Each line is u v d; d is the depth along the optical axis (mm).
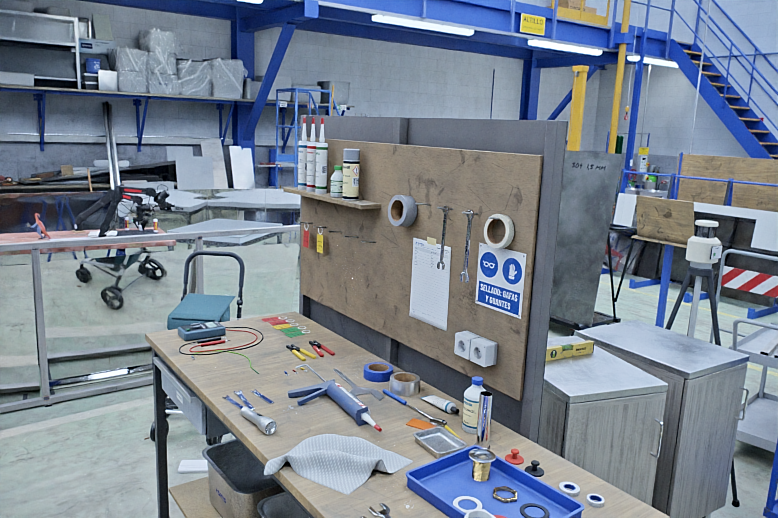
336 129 2814
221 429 2387
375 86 10667
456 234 2140
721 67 11805
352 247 2685
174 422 3879
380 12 8072
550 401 2392
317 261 2944
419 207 2291
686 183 7930
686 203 4974
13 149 7831
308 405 2111
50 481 3207
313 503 1569
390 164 2413
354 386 2267
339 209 2745
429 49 11166
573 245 5714
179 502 2770
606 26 10695
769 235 6887
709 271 3226
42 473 3275
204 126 9136
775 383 4889
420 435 1908
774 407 4085
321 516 1529
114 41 8090
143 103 8602
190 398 2318
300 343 2700
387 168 2431
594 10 12319
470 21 9029
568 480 1719
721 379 2686
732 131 10906
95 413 3955
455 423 2024
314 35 9859
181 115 8921
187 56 8820
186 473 3328
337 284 2813
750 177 7304
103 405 4068
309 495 1602
